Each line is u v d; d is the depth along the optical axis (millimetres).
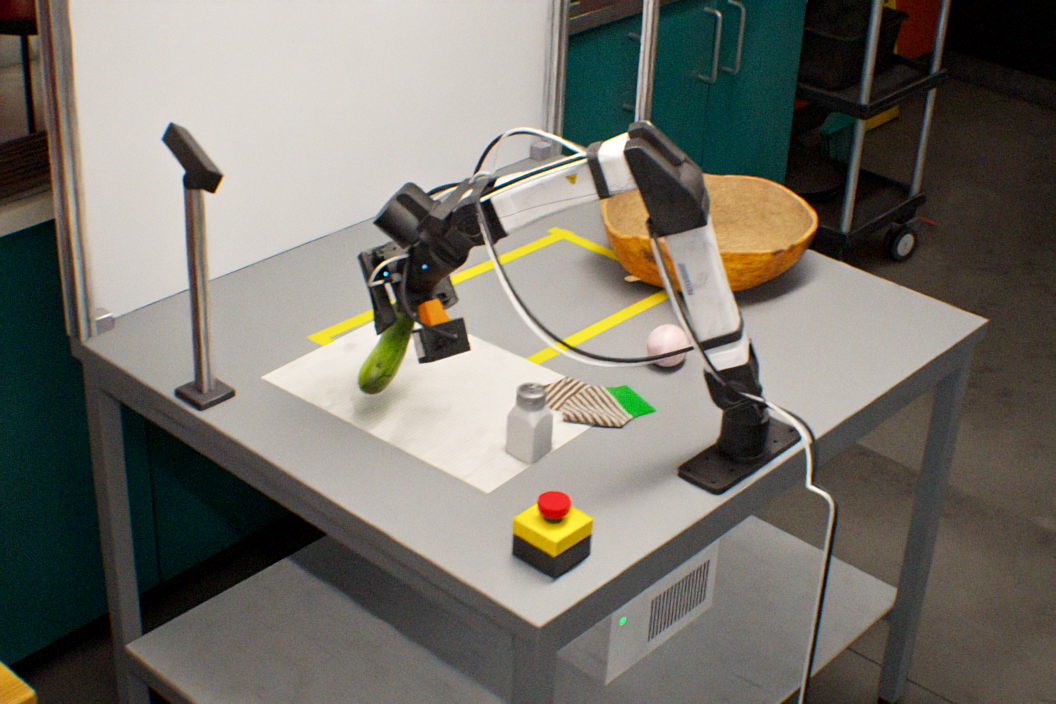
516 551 1898
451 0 2678
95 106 2207
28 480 2584
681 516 1995
